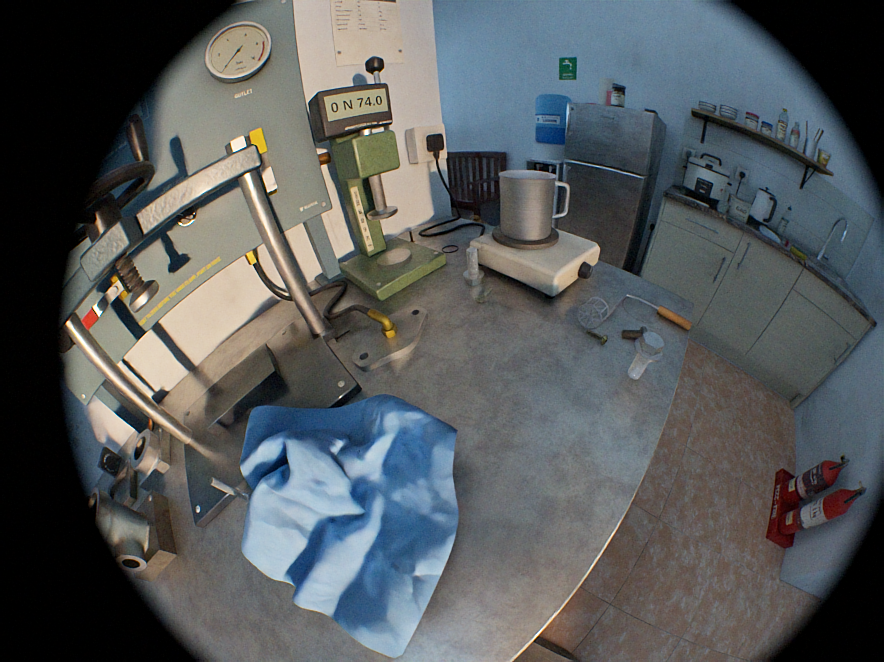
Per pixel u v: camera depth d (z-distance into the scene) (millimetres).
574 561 143
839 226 473
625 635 463
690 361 1310
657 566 631
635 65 861
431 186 551
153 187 105
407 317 323
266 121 187
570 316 326
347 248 477
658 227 1176
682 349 277
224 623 65
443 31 1291
